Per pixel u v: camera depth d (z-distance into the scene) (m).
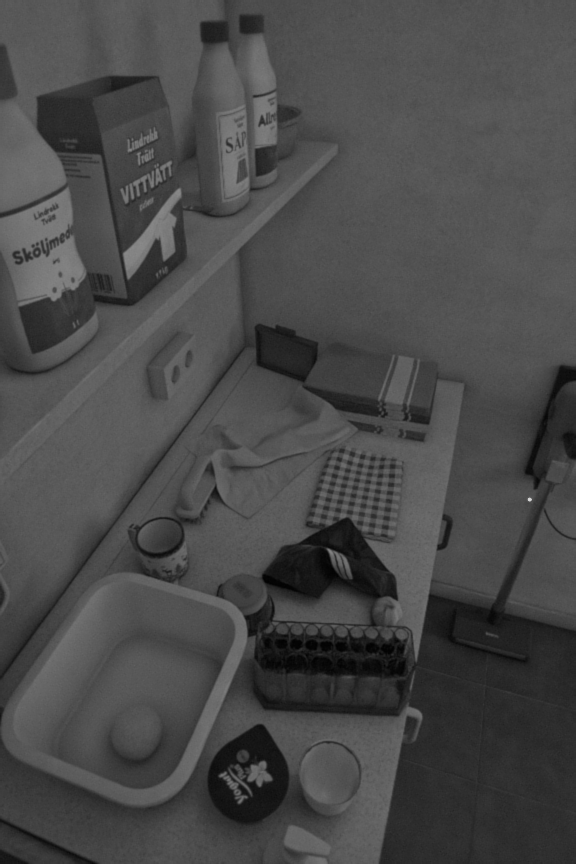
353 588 1.039
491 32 1.064
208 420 1.424
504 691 1.797
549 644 1.917
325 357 1.459
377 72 1.166
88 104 0.538
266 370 1.592
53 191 0.502
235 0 1.168
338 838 0.737
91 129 0.548
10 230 0.474
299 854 0.614
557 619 1.943
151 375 1.188
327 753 0.763
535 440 1.558
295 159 1.145
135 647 0.950
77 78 0.820
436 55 1.115
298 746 0.829
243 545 1.120
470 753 1.655
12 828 0.746
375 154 1.264
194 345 1.281
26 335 0.528
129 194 0.611
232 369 1.598
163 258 0.707
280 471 1.277
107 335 0.613
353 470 1.263
